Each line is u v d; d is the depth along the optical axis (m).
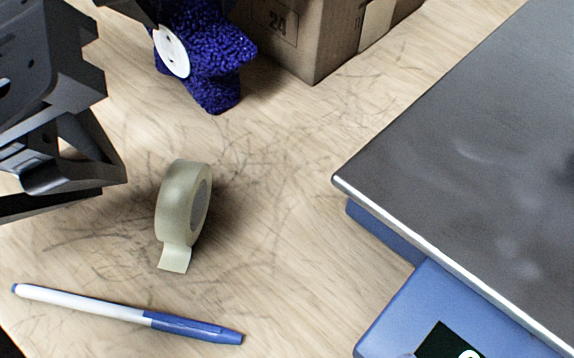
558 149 0.363
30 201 0.251
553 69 0.413
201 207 0.363
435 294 0.312
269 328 0.334
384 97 0.461
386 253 0.370
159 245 0.363
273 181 0.401
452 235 0.317
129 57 0.471
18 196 0.247
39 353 0.316
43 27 0.167
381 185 0.336
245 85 0.460
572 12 0.458
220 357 0.321
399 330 0.308
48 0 0.173
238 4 0.463
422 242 0.314
